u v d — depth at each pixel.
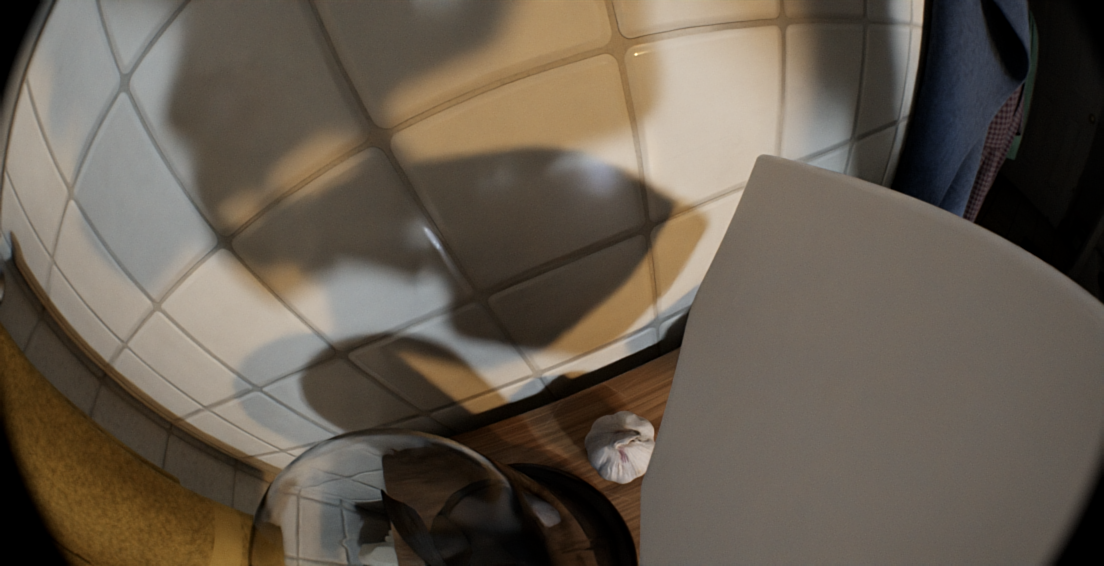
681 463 0.061
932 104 0.173
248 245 0.125
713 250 0.234
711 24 0.126
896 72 0.169
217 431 0.207
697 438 0.060
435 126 0.127
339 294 0.162
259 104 0.091
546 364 0.262
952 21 0.101
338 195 0.130
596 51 0.125
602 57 0.127
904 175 0.246
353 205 0.136
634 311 0.251
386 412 0.248
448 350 0.218
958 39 0.107
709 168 0.184
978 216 0.900
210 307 0.133
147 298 0.106
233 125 0.090
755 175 0.073
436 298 0.186
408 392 0.237
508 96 0.128
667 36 0.127
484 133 0.136
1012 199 0.803
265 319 0.154
